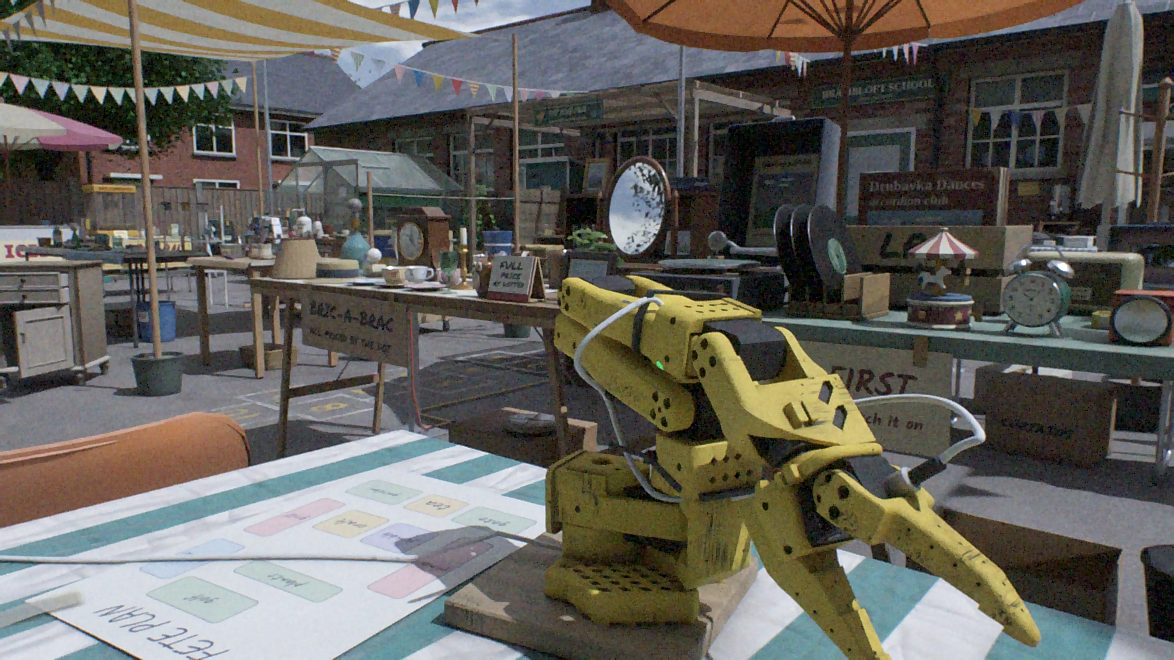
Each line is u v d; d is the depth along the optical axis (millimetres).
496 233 2824
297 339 6498
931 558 312
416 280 2836
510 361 5497
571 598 447
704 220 4119
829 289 1708
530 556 514
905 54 8764
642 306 428
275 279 3097
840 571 359
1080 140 8665
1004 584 299
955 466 3175
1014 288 1486
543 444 2518
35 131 10448
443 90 15945
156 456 725
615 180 2556
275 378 4904
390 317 2589
